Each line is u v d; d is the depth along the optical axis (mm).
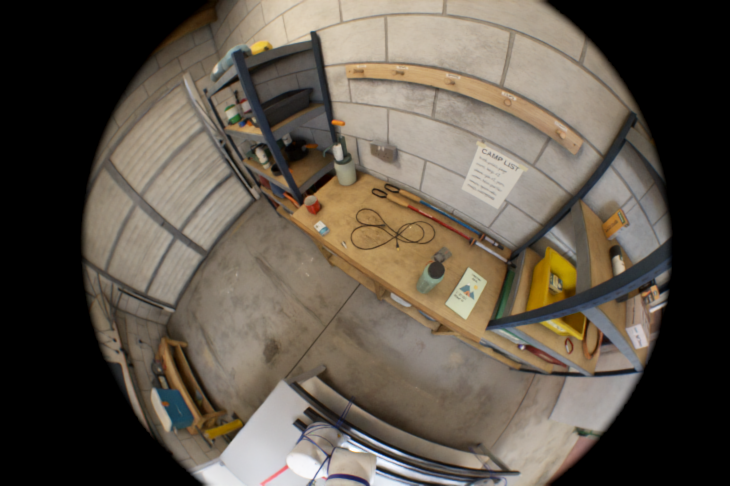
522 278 623
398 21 270
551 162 380
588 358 325
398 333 1421
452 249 843
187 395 579
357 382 1214
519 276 631
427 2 162
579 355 365
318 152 1162
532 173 472
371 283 1467
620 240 240
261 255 1842
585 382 510
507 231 766
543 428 574
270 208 2196
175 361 892
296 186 948
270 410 564
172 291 1372
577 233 316
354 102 716
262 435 457
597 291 170
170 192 1031
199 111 878
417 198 970
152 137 506
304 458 263
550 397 789
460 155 648
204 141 1156
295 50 398
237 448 336
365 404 1107
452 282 763
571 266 477
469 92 394
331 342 1395
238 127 819
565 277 530
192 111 796
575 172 320
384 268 813
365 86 603
